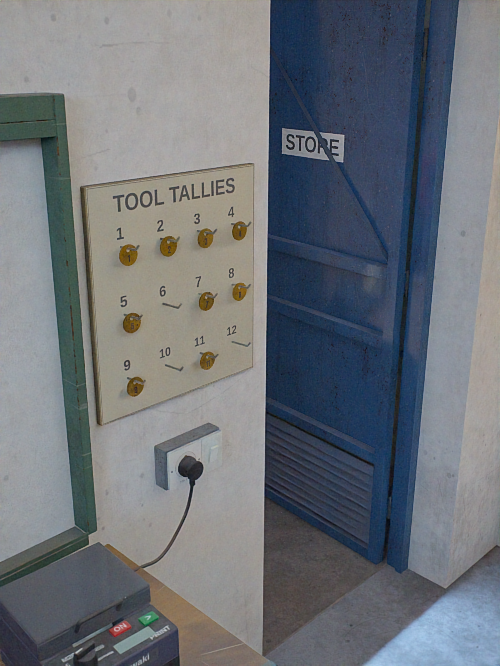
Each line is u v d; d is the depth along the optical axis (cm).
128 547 157.0
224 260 153.7
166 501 161.6
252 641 197.4
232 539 180.8
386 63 236.7
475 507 276.9
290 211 283.7
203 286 151.4
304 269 285.0
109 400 141.7
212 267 151.8
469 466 264.5
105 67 125.7
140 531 158.4
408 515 276.4
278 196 286.7
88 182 128.8
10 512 134.3
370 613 263.8
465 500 269.2
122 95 129.3
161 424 155.0
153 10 129.4
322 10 251.0
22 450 132.8
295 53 264.2
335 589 275.5
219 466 164.2
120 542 155.1
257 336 169.1
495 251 238.5
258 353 170.7
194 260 148.0
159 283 143.2
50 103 114.9
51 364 132.6
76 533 142.5
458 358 248.6
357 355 274.3
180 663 122.1
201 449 158.7
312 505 310.2
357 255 263.5
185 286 148.0
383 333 257.8
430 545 276.2
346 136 255.3
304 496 311.3
